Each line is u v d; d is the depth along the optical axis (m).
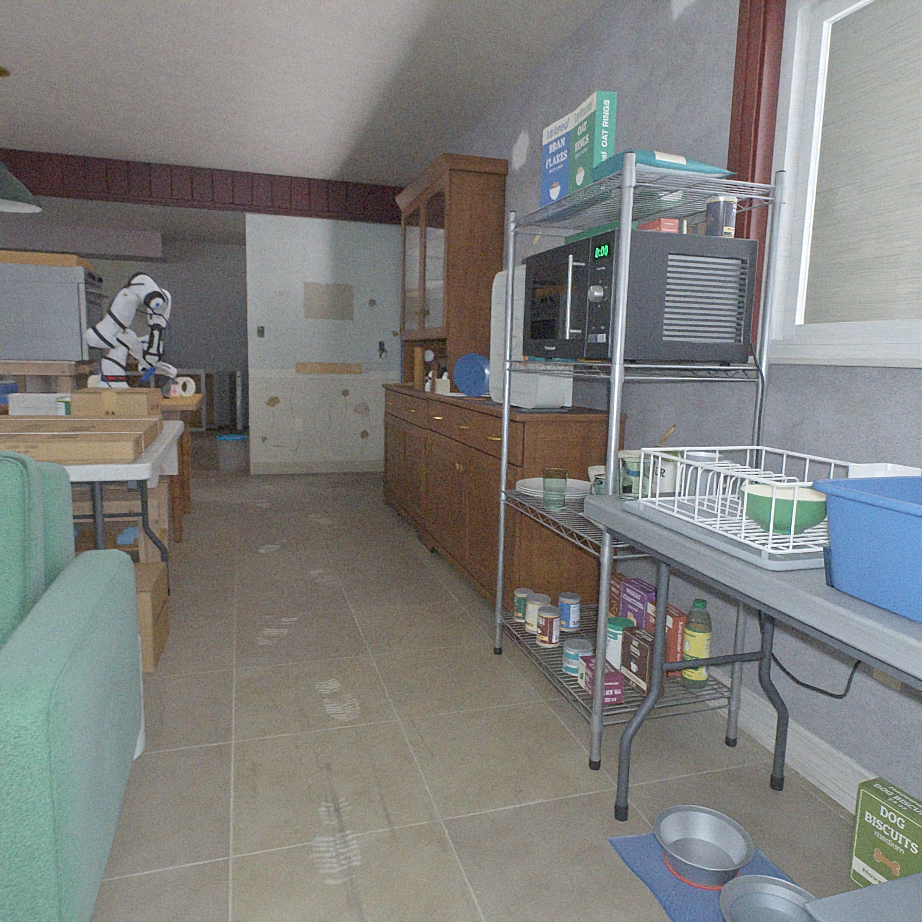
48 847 0.955
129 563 1.567
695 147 2.201
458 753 1.872
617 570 2.713
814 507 1.128
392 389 4.531
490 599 2.843
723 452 2.102
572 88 2.995
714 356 1.787
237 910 1.330
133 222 7.832
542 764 1.831
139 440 1.992
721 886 1.413
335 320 5.980
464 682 2.278
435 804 1.659
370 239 5.967
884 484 1.024
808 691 1.803
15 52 3.332
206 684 2.220
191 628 2.660
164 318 3.708
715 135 2.109
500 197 3.757
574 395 3.034
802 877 1.453
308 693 2.179
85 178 5.152
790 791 1.743
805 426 1.795
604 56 2.731
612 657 2.041
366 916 1.324
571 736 1.970
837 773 1.701
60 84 3.727
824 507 1.137
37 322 5.247
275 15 2.897
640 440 2.539
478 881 1.419
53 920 0.971
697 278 1.739
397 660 2.428
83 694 1.053
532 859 1.485
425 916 1.327
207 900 1.352
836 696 1.552
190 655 2.426
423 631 2.688
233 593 3.052
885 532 0.887
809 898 1.312
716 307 1.793
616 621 2.058
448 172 3.658
